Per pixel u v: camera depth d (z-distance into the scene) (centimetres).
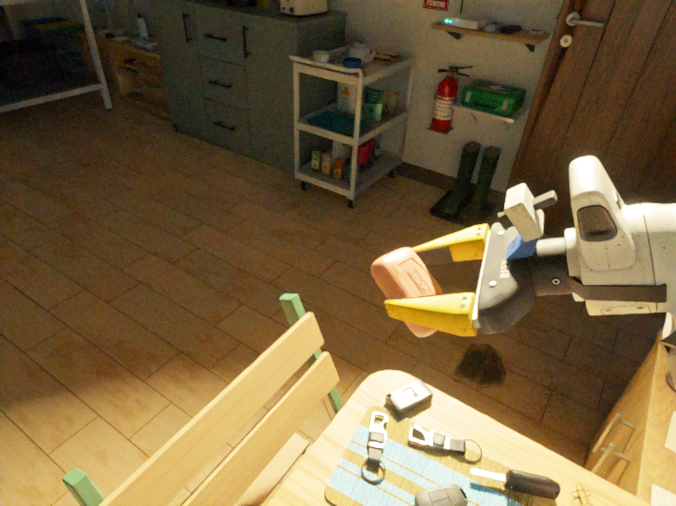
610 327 197.7
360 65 222.6
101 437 147.1
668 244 33.9
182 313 192.8
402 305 43.3
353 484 63.4
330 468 65.4
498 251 43.5
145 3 365.2
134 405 156.8
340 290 209.0
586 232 35.0
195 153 318.2
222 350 177.7
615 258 34.9
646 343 191.2
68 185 274.5
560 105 218.2
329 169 270.9
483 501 62.4
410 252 49.3
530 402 164.9
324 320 193.1
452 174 284.1
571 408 163.8
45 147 314.3
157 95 351.8
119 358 172.6
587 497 64.1
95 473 138.0
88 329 183.5
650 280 34.5
